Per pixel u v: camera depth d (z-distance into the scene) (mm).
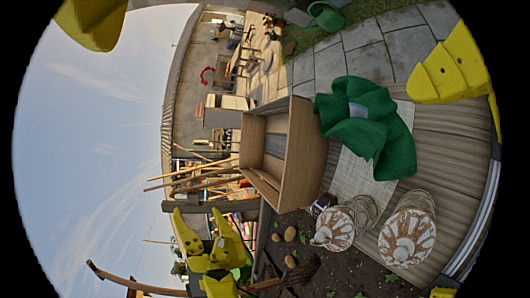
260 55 2202
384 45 357
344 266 254
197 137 4689
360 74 589
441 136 57
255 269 820
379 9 238
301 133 257
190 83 4218
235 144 3761
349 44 593
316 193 304
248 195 2591
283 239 597
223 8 3754
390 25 246
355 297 153
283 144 475
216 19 5196
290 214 560
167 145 4672
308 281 404
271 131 563
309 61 1028
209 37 4006
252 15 2956
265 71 1933
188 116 4436
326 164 299
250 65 2512
